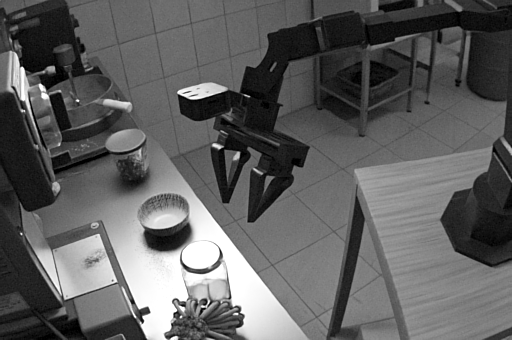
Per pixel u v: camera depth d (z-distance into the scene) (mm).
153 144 1078
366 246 1593
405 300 514
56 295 580
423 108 2459
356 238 884
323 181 2030
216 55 2284
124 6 1956
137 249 751
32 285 546
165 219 811
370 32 438
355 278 1458
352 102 2305
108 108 1062
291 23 2410
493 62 2241
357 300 1361
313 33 455
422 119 2350
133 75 2125
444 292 501
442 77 2792
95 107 1092
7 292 532
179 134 2389
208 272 561
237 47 2320
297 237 1728
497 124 2125
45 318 555
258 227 1827
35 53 1267
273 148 483
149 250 746
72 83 1142
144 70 2140
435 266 552
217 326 513
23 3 1735
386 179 772
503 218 506
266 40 2383
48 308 577
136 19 2010
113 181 957
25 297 549
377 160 2092
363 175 798
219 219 1915
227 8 2195
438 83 2720
